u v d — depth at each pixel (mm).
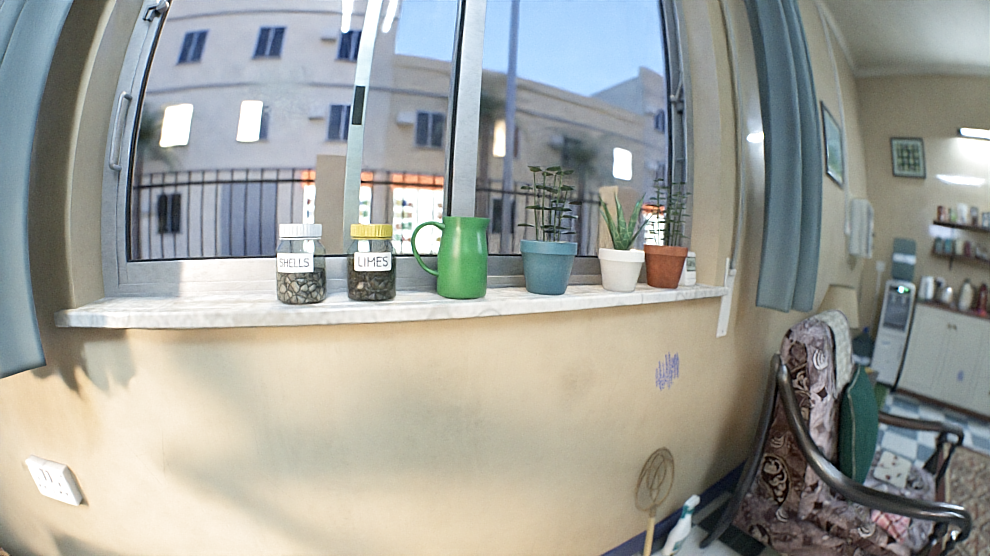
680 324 822
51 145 204
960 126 1008
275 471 458
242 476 431
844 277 1796
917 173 1632
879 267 2154
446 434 584
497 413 622
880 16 1094
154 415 355
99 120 283
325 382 482
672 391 858
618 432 784
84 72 210
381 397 524
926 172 1532
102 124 295
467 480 618
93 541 246
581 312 669
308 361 468
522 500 689
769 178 831
